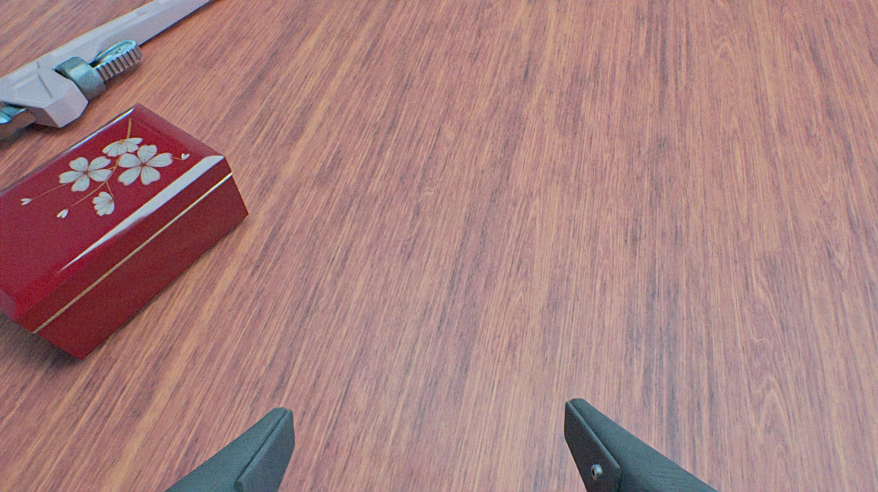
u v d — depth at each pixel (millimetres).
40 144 365
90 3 458
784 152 401
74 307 254
